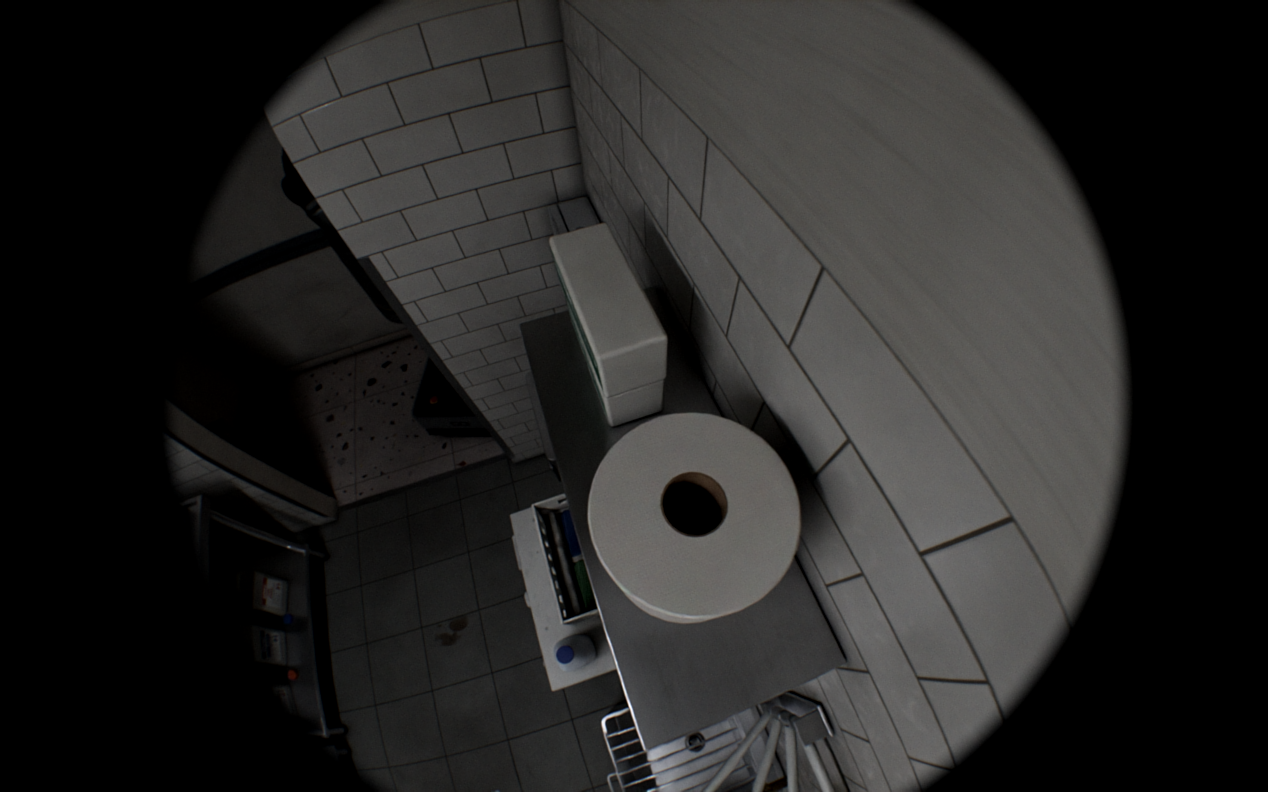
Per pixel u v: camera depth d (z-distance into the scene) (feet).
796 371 1.256
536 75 2.835
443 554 6.930
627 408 1.899
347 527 7.167
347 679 5.881
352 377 8.862
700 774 5.017
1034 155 0.448
